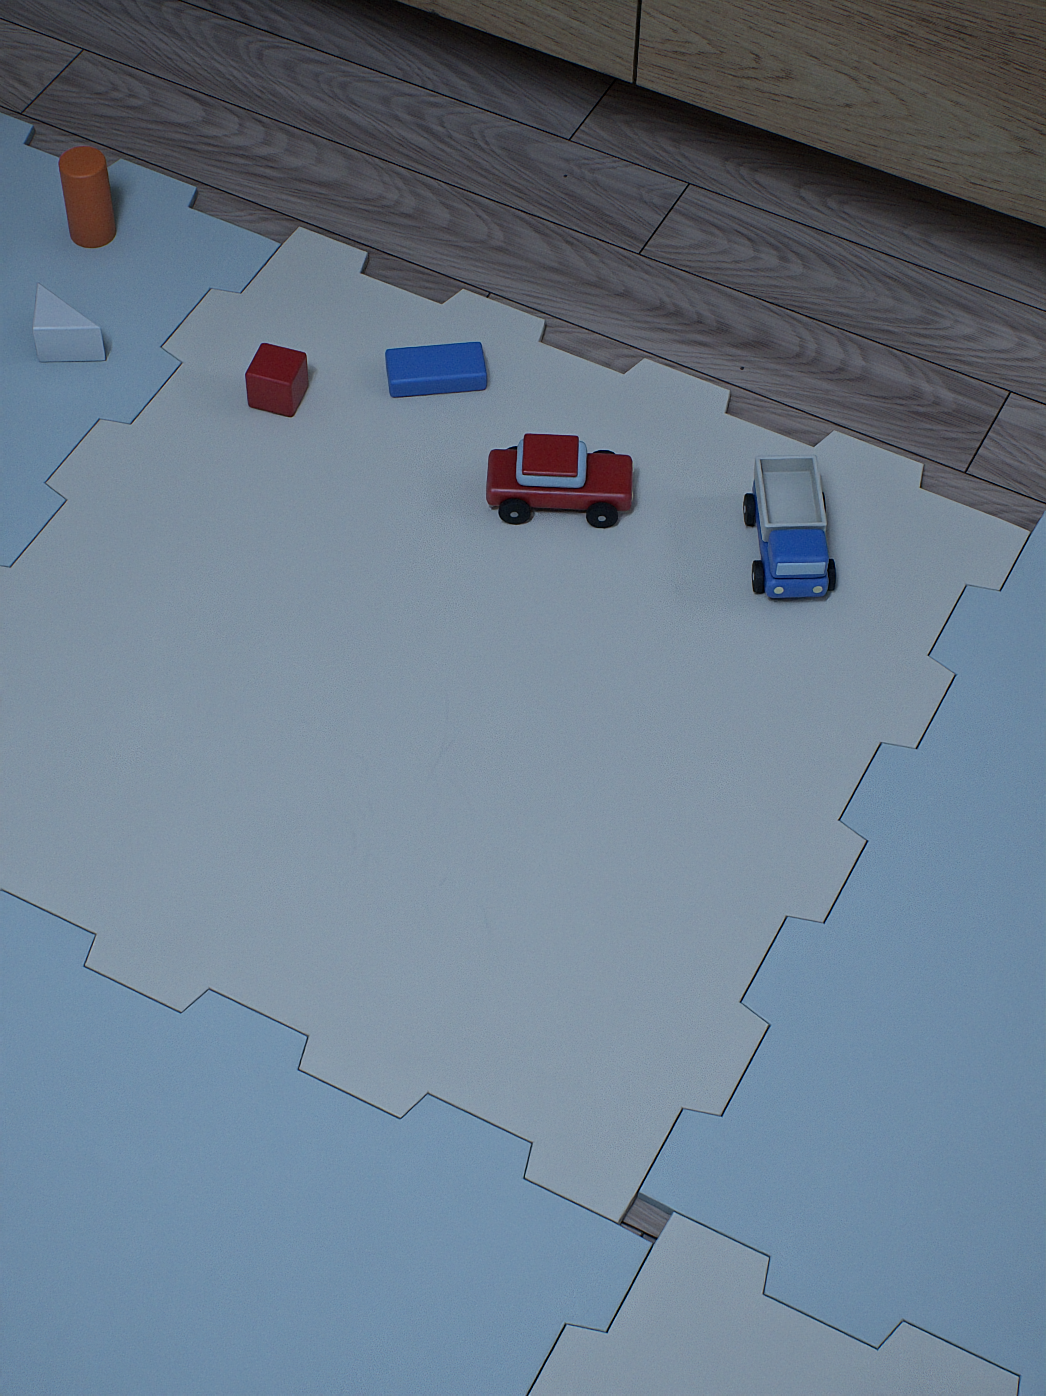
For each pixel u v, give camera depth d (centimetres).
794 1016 153.4
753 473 179.5
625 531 176.1
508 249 194.2
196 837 160.4
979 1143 148.5
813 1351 140.8
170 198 195.5
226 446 180.3
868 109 181.3
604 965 155.3
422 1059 151.3
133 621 170.7
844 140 184.4
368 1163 147.2
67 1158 147.0
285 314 188.2
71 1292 142.1
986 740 165.9
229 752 164.4
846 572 174.3
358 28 209.5
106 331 186.9
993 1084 150.9
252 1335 140.8
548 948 156.0
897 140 182.1
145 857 159.5
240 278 190.4
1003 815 162.4
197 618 171.0
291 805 162.0
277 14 210.4
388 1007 153.3
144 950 155.4
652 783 163.5
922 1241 144.8
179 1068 150.6
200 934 156.2
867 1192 146.6
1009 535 176.5
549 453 174.3
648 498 178.0
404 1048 151.7
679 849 160.5
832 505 177.9
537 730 165.9
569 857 160.0
